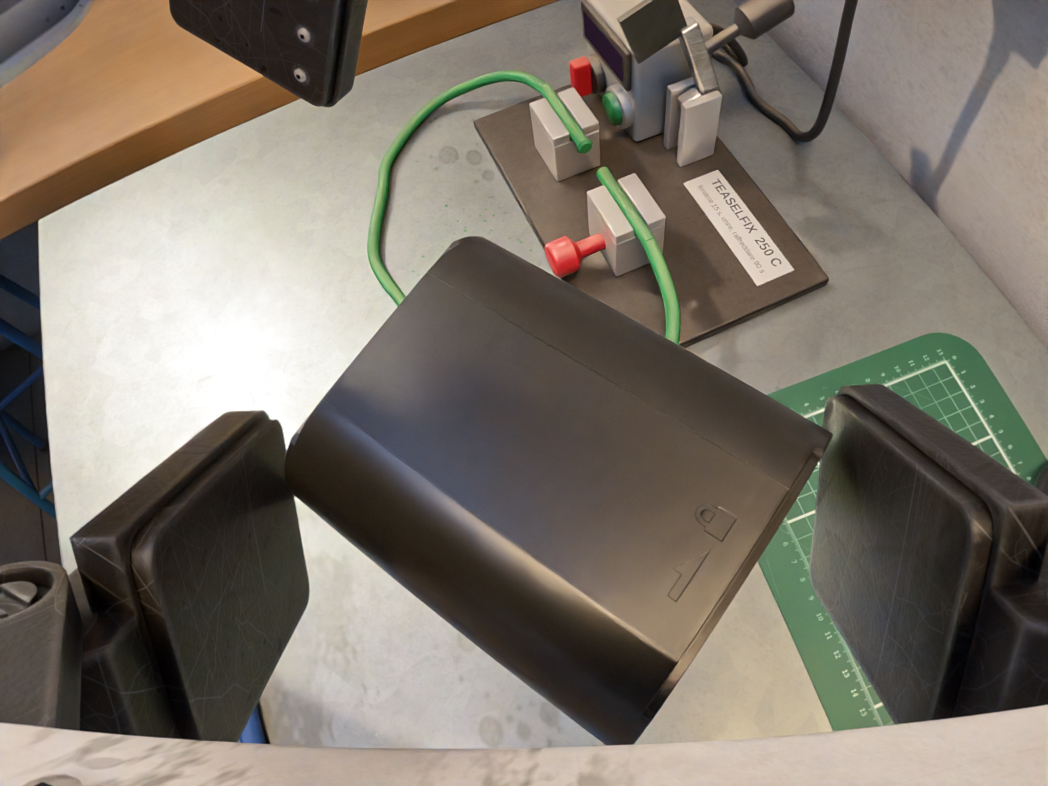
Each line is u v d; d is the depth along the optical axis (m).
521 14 0.570
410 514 0.085
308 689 0.356
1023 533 0.057
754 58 0.516
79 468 0.432
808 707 0.323
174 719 0.067
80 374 0.465
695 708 0.330
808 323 0.413
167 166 0.545
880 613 0.077
